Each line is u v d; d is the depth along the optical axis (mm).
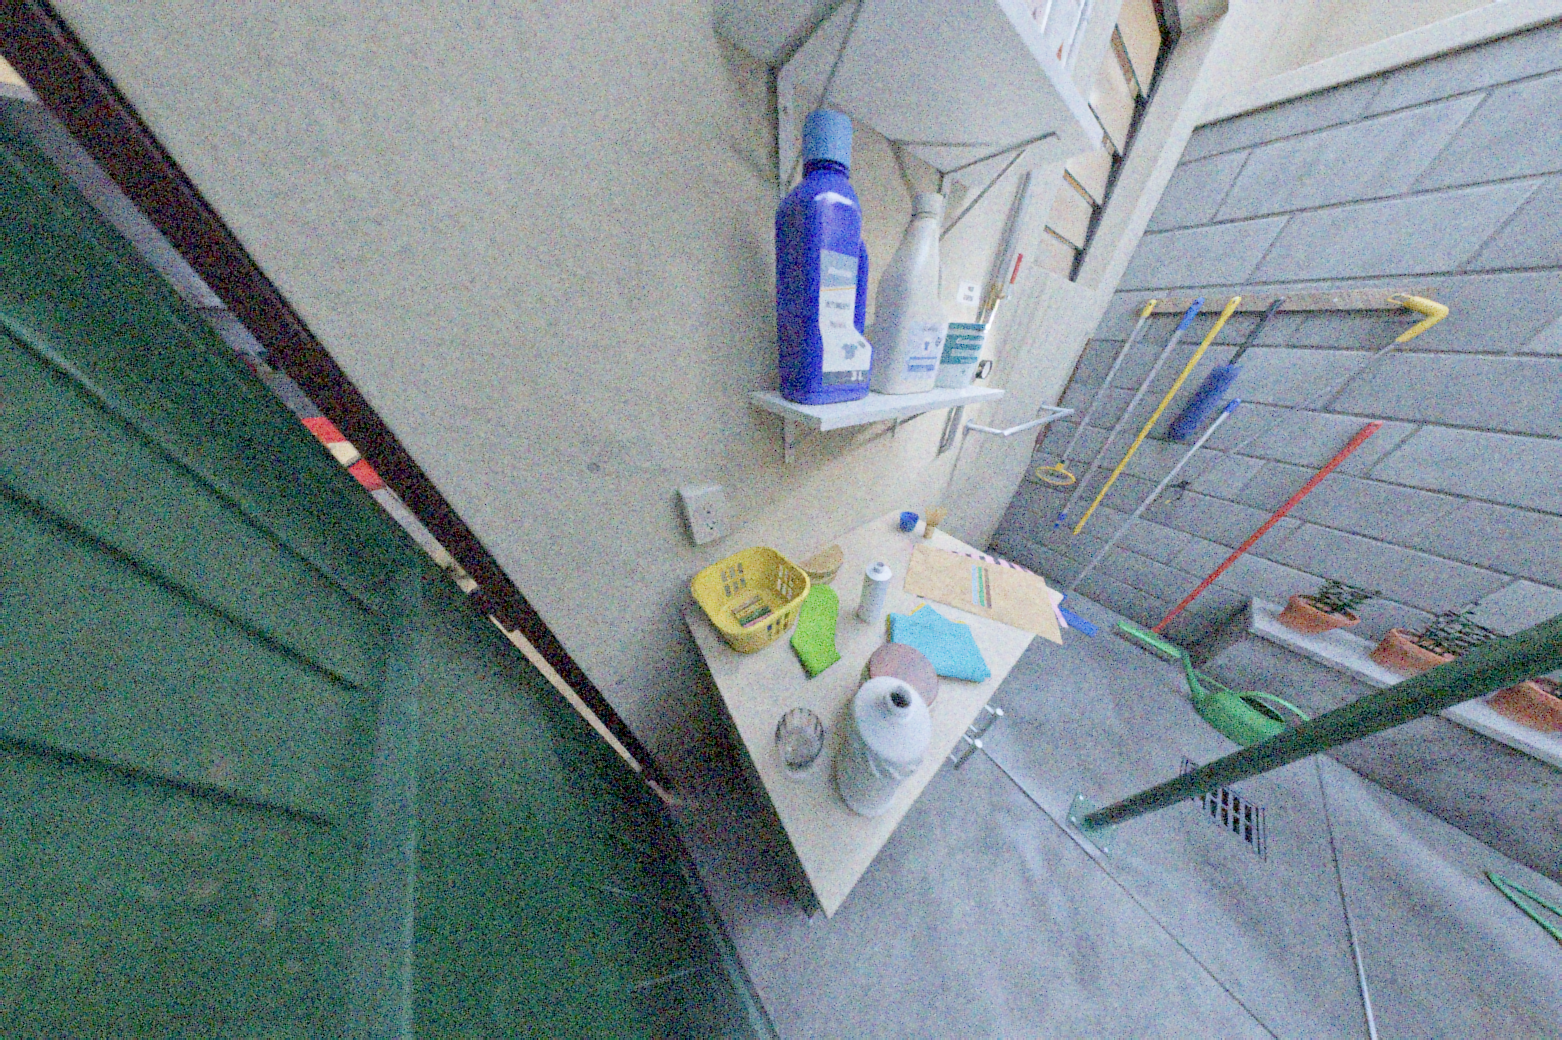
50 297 157
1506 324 848
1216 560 1419
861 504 922
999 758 1139
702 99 333
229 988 96
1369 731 509
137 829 96
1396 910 862
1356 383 1036
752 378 519
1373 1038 698
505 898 187
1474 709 955
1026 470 1937
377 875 144
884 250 561
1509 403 875
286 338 250
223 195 214
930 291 481
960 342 616
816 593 700
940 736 462
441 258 279
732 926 793
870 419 440
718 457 550
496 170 275
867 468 853
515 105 266
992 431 1052
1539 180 775
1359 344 1012
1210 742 1215
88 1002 77
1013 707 1301
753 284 451
